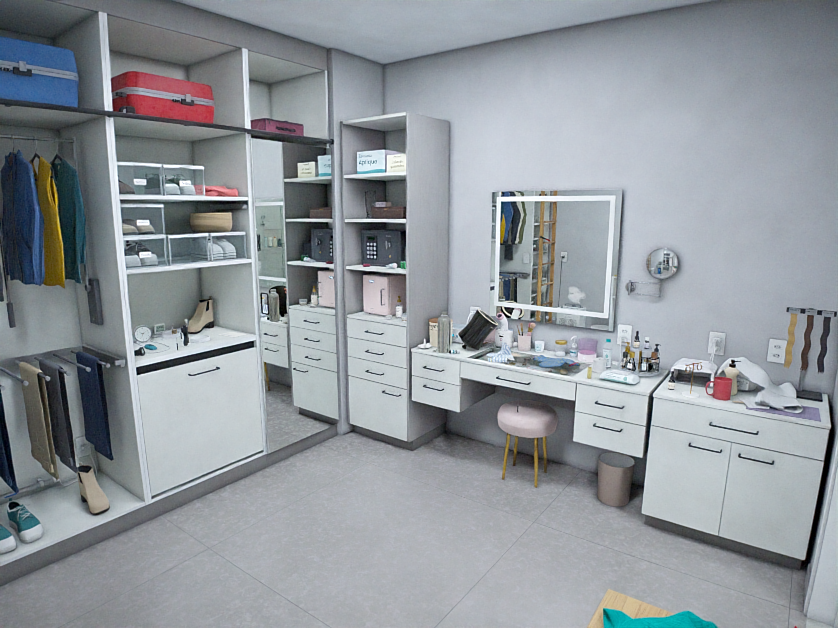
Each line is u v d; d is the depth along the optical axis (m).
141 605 2.199
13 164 2.355
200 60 3.198
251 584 2.353
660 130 2.857
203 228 3.078
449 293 3.857
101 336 2.818
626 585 2.334
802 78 2.433
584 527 2.792
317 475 3.375
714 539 2.598
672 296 2.954
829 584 2.021
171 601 2.230
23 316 2.747
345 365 3.936
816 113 2.423
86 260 2.706
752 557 2.495
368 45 3.440
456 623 2.128
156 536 2.698
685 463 2.580
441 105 3.657
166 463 2.893
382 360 3.689
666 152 2.857
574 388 2.876
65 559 2.484
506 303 3.552
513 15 2.895
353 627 2.106
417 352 3.487
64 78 2.327
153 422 2.808
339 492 3.168
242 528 2.787
